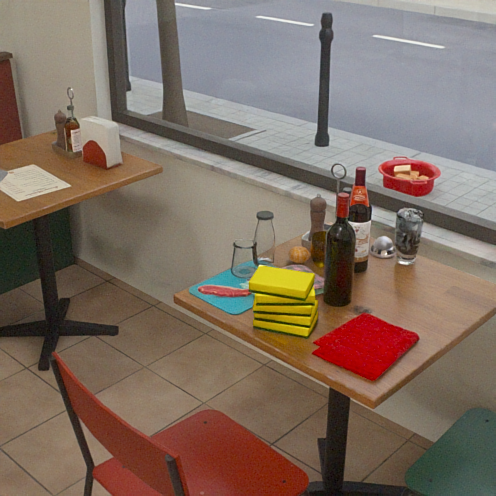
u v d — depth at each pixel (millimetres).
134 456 1551
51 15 3403
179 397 2883
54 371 1730
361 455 2590
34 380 2974
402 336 1845
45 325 3220
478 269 2300
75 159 3023
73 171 2904
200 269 3242
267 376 3002
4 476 2492
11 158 3040
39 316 3401
